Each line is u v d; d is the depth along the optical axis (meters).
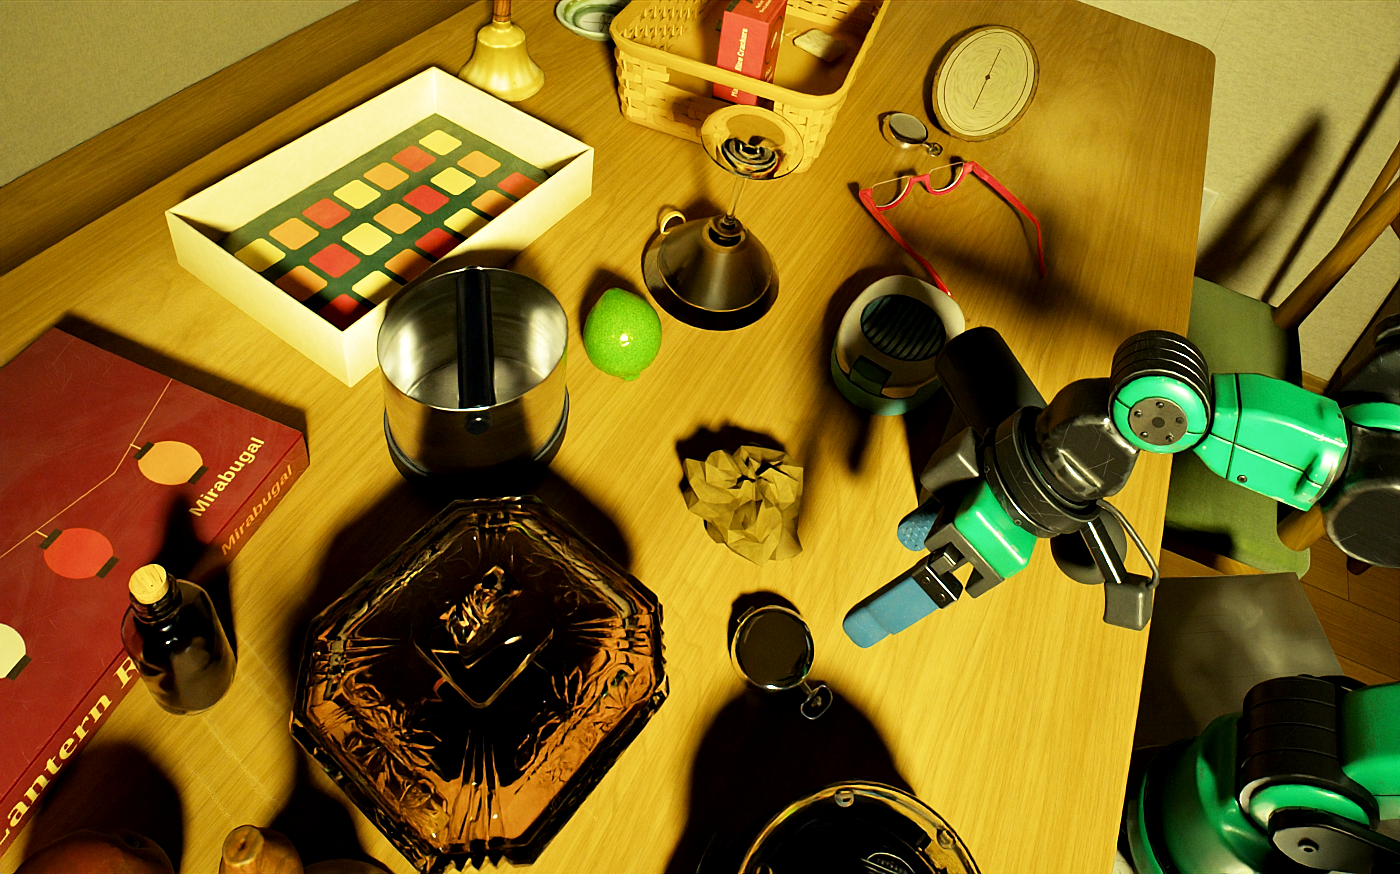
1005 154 0.974
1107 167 0.990
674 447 0.614
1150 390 0.379
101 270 0.632
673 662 0.500
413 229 0.719
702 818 0.438
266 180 0.697
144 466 0.493
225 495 0.491
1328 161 1.522
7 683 0.389
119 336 0.592
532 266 0.722
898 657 0.525
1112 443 0.395
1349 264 1.154
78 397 0.517
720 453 0.570
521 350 0.634
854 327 0.685
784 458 0.585
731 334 0.705
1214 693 0.700
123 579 0.441
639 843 0.424
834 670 0.512
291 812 0.402
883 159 0.927
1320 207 1.562
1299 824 0.435
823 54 1.048
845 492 0.610
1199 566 1.395
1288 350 1.188
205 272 0.634
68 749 0.389
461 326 0.556
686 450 0.614
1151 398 0.378
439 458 0.532
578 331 0.679
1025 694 0.519
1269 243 1.627
